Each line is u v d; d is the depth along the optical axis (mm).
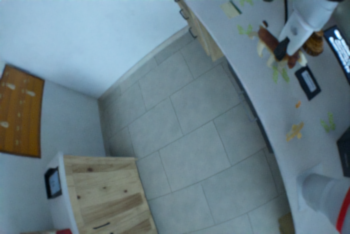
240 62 492
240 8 519
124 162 1285
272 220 856
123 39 1316
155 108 1530
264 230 865
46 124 1055
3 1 274
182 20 1375
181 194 1255
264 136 512
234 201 1044
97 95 1850
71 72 1325
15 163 628
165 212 1287
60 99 1314
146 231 1079
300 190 317
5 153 550
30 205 616
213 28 564
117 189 1056
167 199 1304
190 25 1230
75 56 1196
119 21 1126
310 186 264
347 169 199
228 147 1151
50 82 1233
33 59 907
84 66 1359
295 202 322
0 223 280
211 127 1244
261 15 470
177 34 1513
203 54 1390
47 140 1013
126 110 1712
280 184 895
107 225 807
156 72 1608
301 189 316
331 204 139
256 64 463
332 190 155
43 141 968
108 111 1865
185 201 1226
